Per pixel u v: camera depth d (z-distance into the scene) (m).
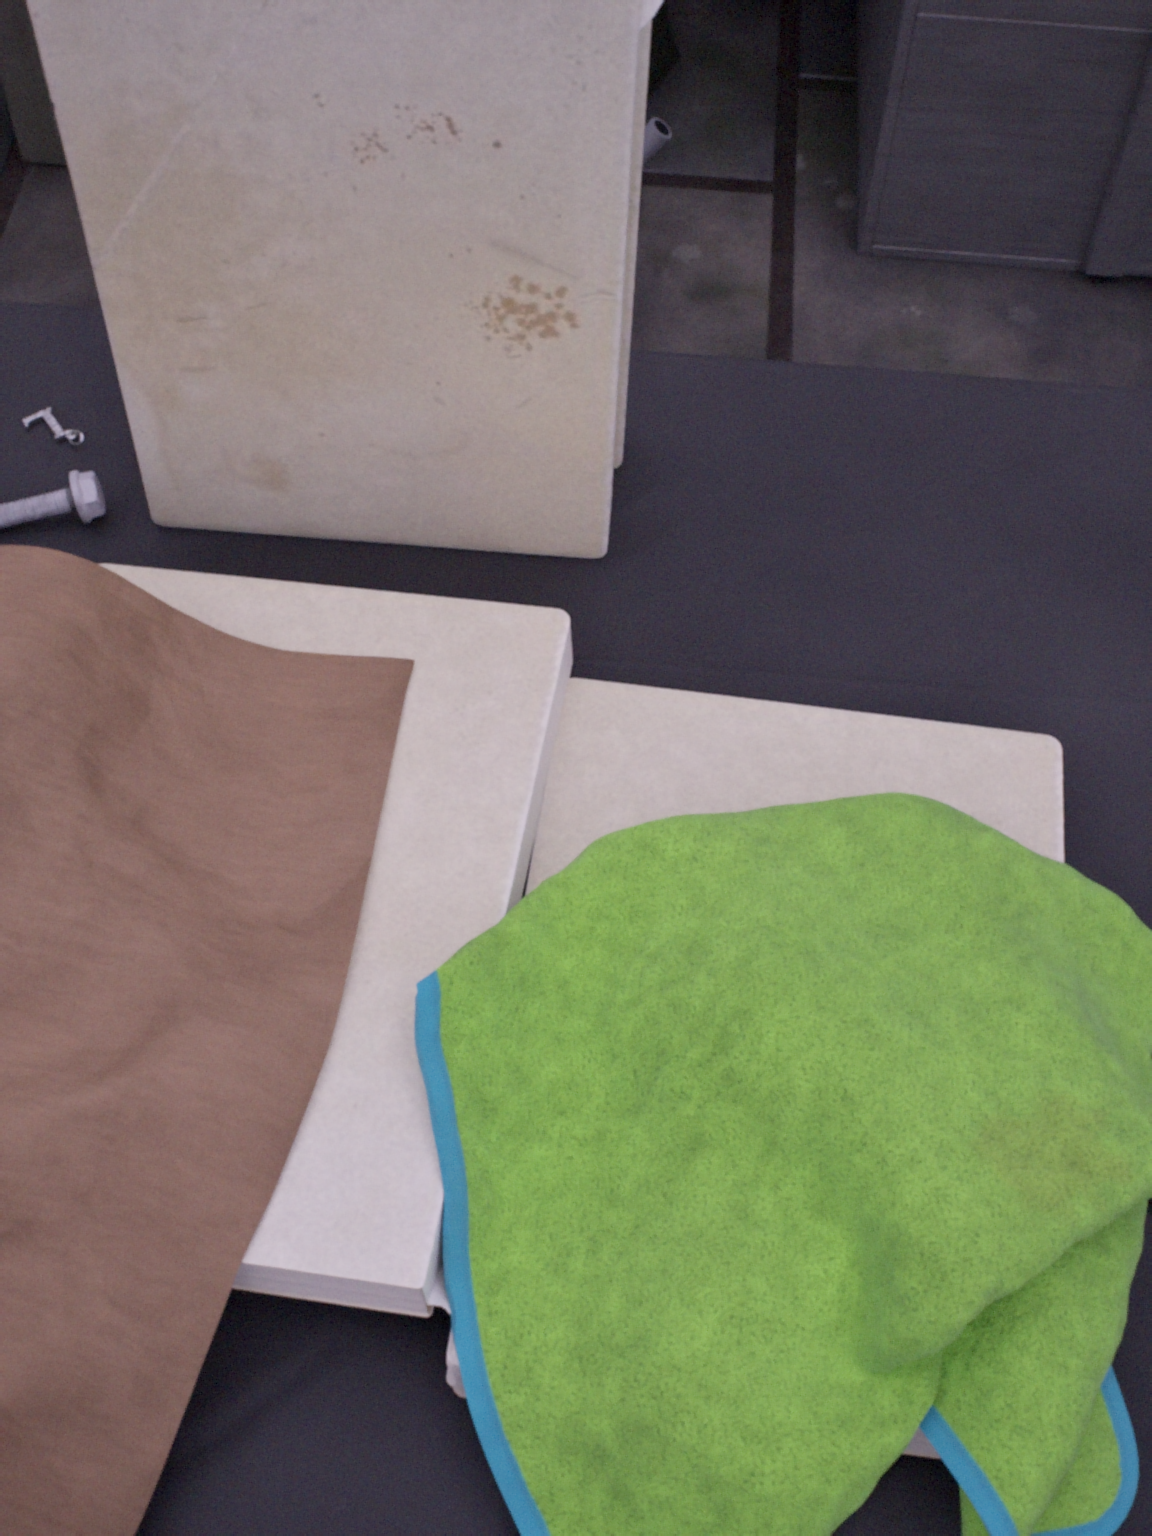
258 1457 0.476
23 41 1.770
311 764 0.546
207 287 0.552
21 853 0.495
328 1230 0.468
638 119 0.541
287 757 0.548
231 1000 0.489
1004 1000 0.491
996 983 0.495
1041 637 0.624
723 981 0.490
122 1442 0.460
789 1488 0.447
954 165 1.750
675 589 0.631
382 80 0.490
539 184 0.513
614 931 0.515
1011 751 0.575
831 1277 0.464
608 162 0.506
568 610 0.625
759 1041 0.479
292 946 0.510
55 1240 0.469
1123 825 0.585
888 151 1.744
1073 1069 0.478
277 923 0.516
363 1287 0.466
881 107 1.731
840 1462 0.447
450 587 0.629
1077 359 1.773
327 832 0.532
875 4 1.864
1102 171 1.742
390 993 0.505
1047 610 0.630
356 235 0.532
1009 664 0.618
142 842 0.515
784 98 1.974
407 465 0.607
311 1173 0.477
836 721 0.580
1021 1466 0.442
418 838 0.533
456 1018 0.491
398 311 0.554
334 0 0.472
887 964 0.496
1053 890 0.523
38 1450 0.461
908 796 0.539
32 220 1.841
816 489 0.657
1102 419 0.679
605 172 0.509
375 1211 0.470
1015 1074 0.475
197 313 0.561
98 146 0.512
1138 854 0.579
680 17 2.041
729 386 0.683
